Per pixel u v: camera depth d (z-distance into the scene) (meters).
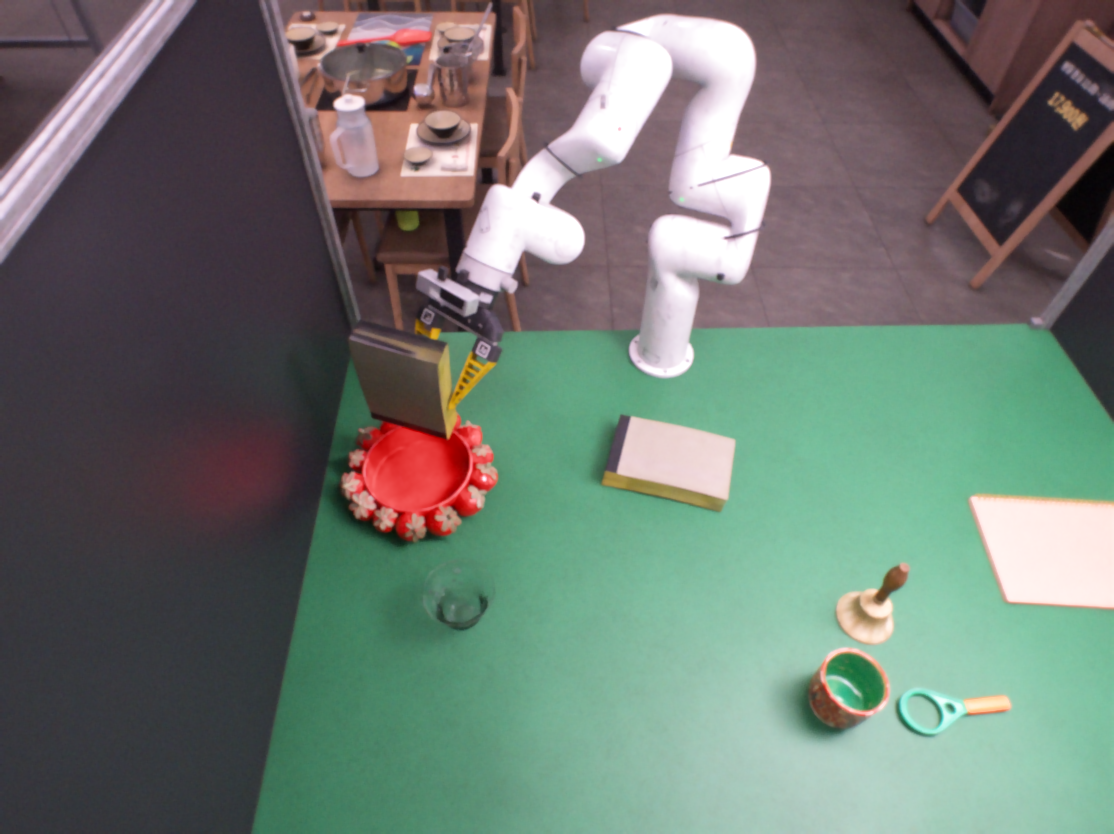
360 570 1.102
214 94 0.807
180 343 0.720
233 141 0.858
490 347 0.991
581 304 2.782
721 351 1.415
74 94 0.553
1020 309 2.782
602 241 3.042
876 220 3.156
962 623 1.052
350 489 1.140
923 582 1.094
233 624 0.834
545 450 1.254
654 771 0.920
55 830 0.517
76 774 0.542
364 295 2.808
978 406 1.326
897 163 3.462
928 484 1.212
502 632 1.039
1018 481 1.217
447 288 0.931
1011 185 2.731
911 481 1.216
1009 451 1.259
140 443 0.643
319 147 2.016
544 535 1.144
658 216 3.163
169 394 0.696
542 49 4.254
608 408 1.317
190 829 0.719
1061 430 1.290
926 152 3.531
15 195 0.464
